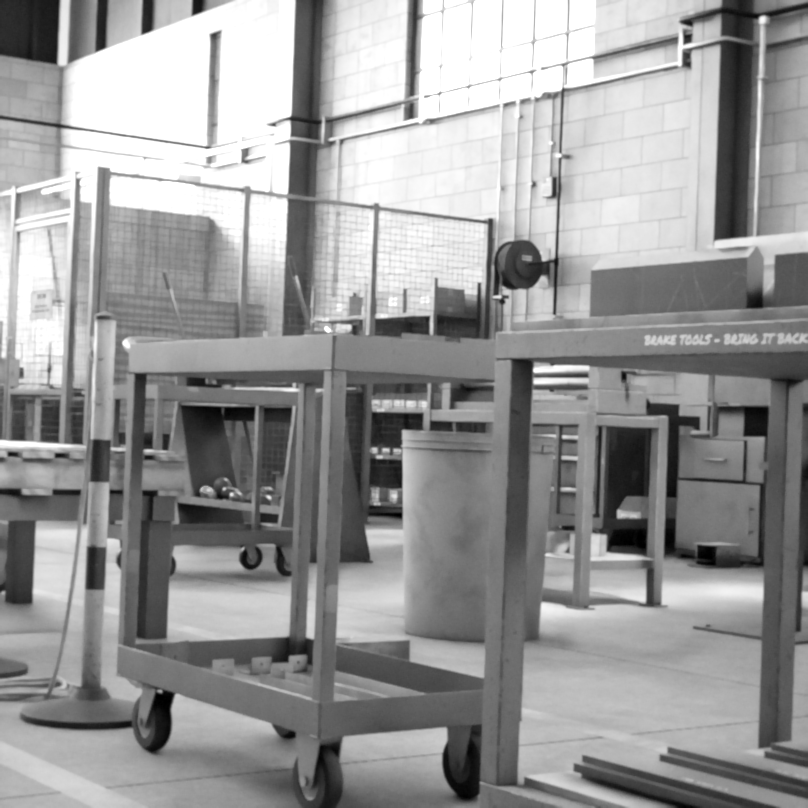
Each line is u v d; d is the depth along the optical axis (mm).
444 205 13667
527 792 2340
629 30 11944
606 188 12076
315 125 15306
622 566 6900
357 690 3276
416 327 13882
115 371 11323
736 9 10747
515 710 2390
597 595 7410
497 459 2400
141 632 5353
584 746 3764
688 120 11427
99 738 3644
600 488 10823
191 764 3403
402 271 14114
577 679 4806
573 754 3664
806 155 10562
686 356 2119
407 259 14061
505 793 2355
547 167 12623
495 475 2402
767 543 2739
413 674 3450
